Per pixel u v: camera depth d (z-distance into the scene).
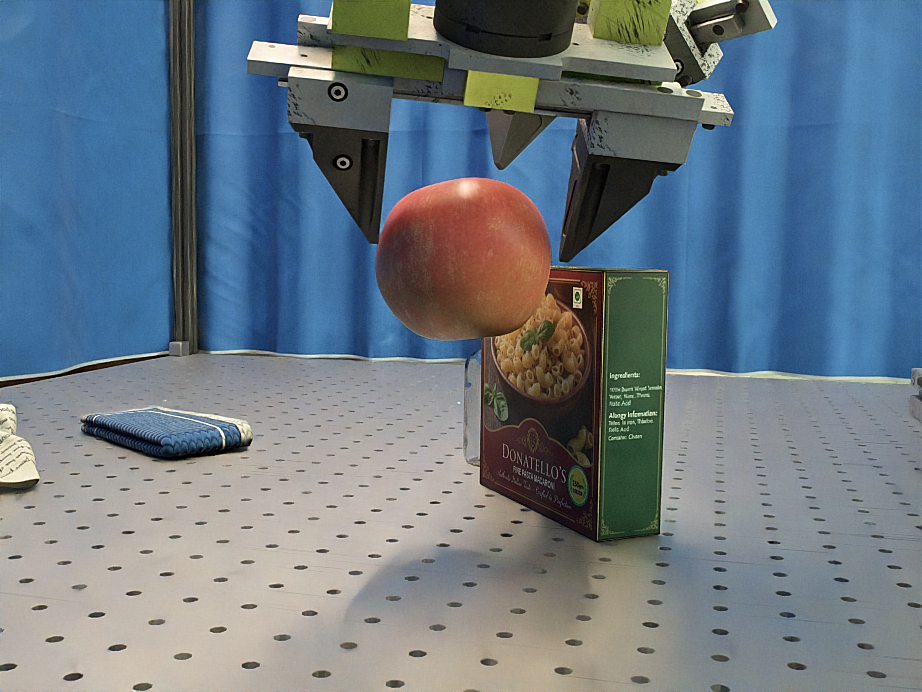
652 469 0.488
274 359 1.239
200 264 1.297
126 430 0.683
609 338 0.471
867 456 0.691
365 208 0.449
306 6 1.222
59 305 1.072
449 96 0.424
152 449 0.657
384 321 1.235
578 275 0.487
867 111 1.080
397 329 1.242
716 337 1.148
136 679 0.322
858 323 1.103
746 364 1.130
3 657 0.337
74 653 0.341
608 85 0.407
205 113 1.270
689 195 1.138
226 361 1.211
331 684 0.320
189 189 1.256
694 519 0.524
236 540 0.476
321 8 1.224
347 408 0.870
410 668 0.334
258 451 0.683
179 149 1.253
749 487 0.597
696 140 1.133
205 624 0.370
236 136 1.280
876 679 0.328
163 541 0.473
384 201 1.221
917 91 1.071
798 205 1.116
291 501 0.551
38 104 1.026
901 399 0.965
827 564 0.450
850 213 1.091
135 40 1.200
